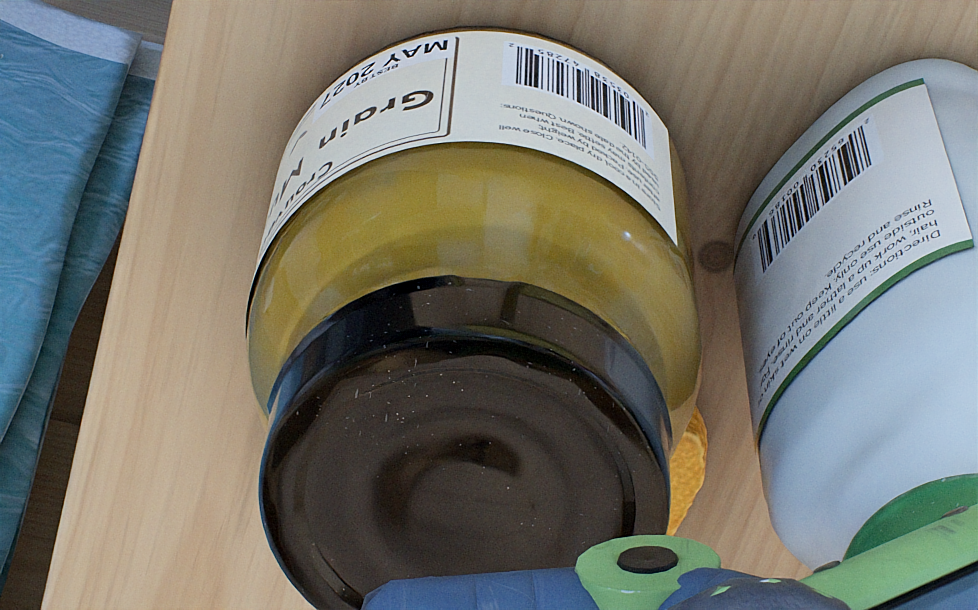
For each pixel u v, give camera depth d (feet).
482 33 1.076
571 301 0.924
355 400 0.907
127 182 2.768
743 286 1.095
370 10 1.104
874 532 0.853
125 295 1.200
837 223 1.024
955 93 1.061
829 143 1.083
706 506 1.264
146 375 1.229
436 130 0.993
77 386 2.871
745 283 1.092
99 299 3.048
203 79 1.128
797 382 0.973
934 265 0.941
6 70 2.843
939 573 0.506
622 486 0.927
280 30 1.112
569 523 0.940
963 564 0.509
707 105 1.126
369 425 0.915
